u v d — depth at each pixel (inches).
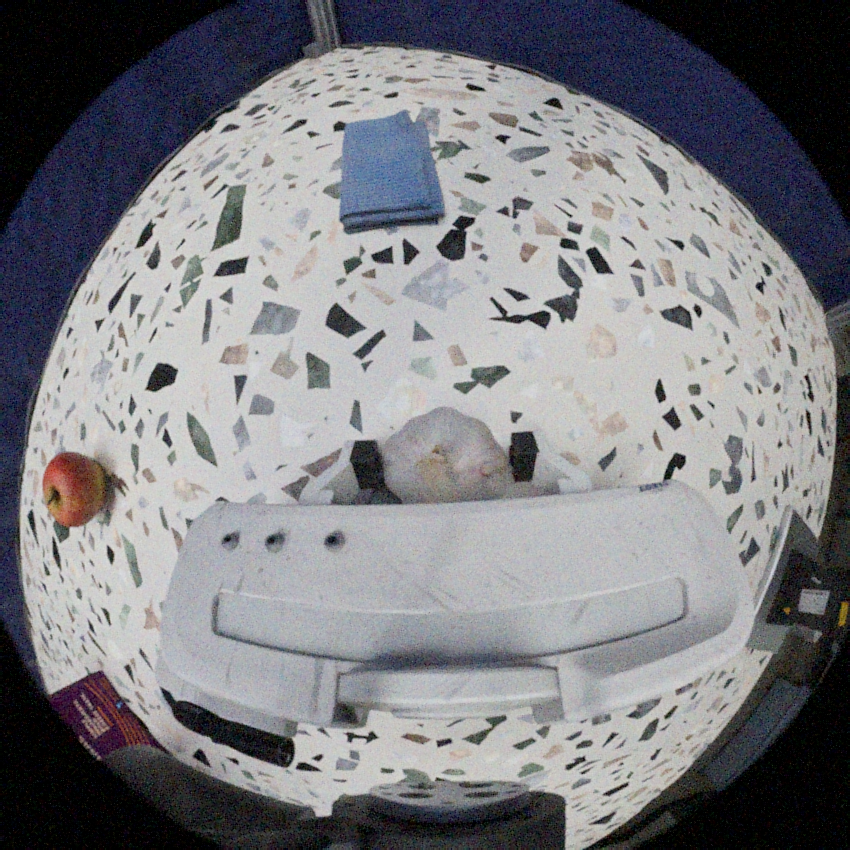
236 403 7.29
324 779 6.04
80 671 5.88
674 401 7.39
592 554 3.30
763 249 8.28
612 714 6.39
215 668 2.36
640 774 5.83
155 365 7.40
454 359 7.43
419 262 7.68
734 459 7.23
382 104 8.55
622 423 7.31
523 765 6.20
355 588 3.28
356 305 7.55
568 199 8.02
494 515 3.92
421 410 7.30
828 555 32.82
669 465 7.21
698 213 8.24
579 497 4.00
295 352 7.43
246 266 7.69
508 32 6.89
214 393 7.32
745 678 6.22
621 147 8.51
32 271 4.76
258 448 7.19
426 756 6.29
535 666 2.42
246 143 8.39
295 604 3.18
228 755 5.99
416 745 6.34
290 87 8.94
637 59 5.21
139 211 8.14
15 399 6.08
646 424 7.31
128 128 5.11
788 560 6.34
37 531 6.64
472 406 7.32
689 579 2.73
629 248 7.87
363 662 2.68
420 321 7.51
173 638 2.55
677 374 7.47
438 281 7.63
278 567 3.50
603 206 8.03
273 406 7.29
